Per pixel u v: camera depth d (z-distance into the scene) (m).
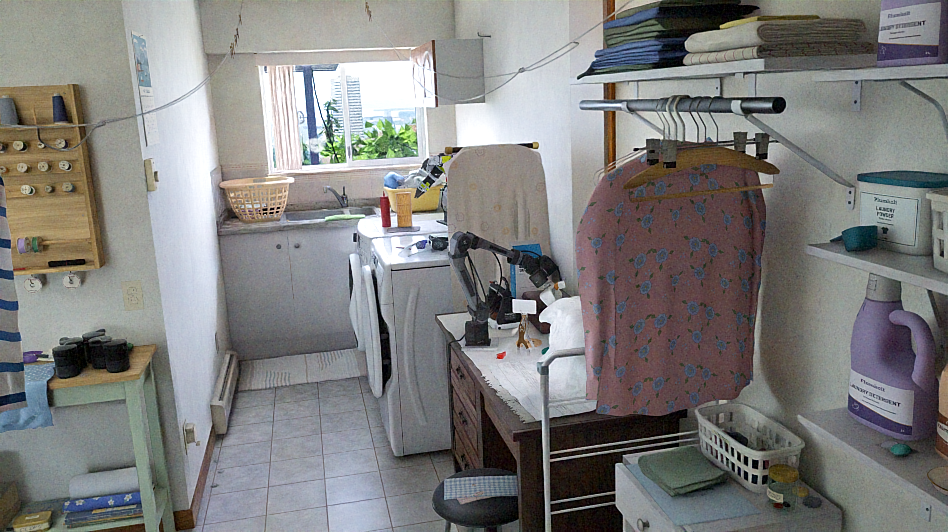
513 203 3.489
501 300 3.102
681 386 1.922
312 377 4.819
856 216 1.654
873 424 1.425
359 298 4.263
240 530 3.128
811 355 1.848
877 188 1.353
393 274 3.488
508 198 3.478
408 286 3.514
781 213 1.915
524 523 2.251
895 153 1.530
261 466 3.677
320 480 3.514
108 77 2.769
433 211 5.328
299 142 5.568
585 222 1.775
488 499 2.398
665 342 1.875
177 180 3.591
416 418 3.650
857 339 1.443
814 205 1.788
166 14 3.711
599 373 1.854
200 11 5.114
